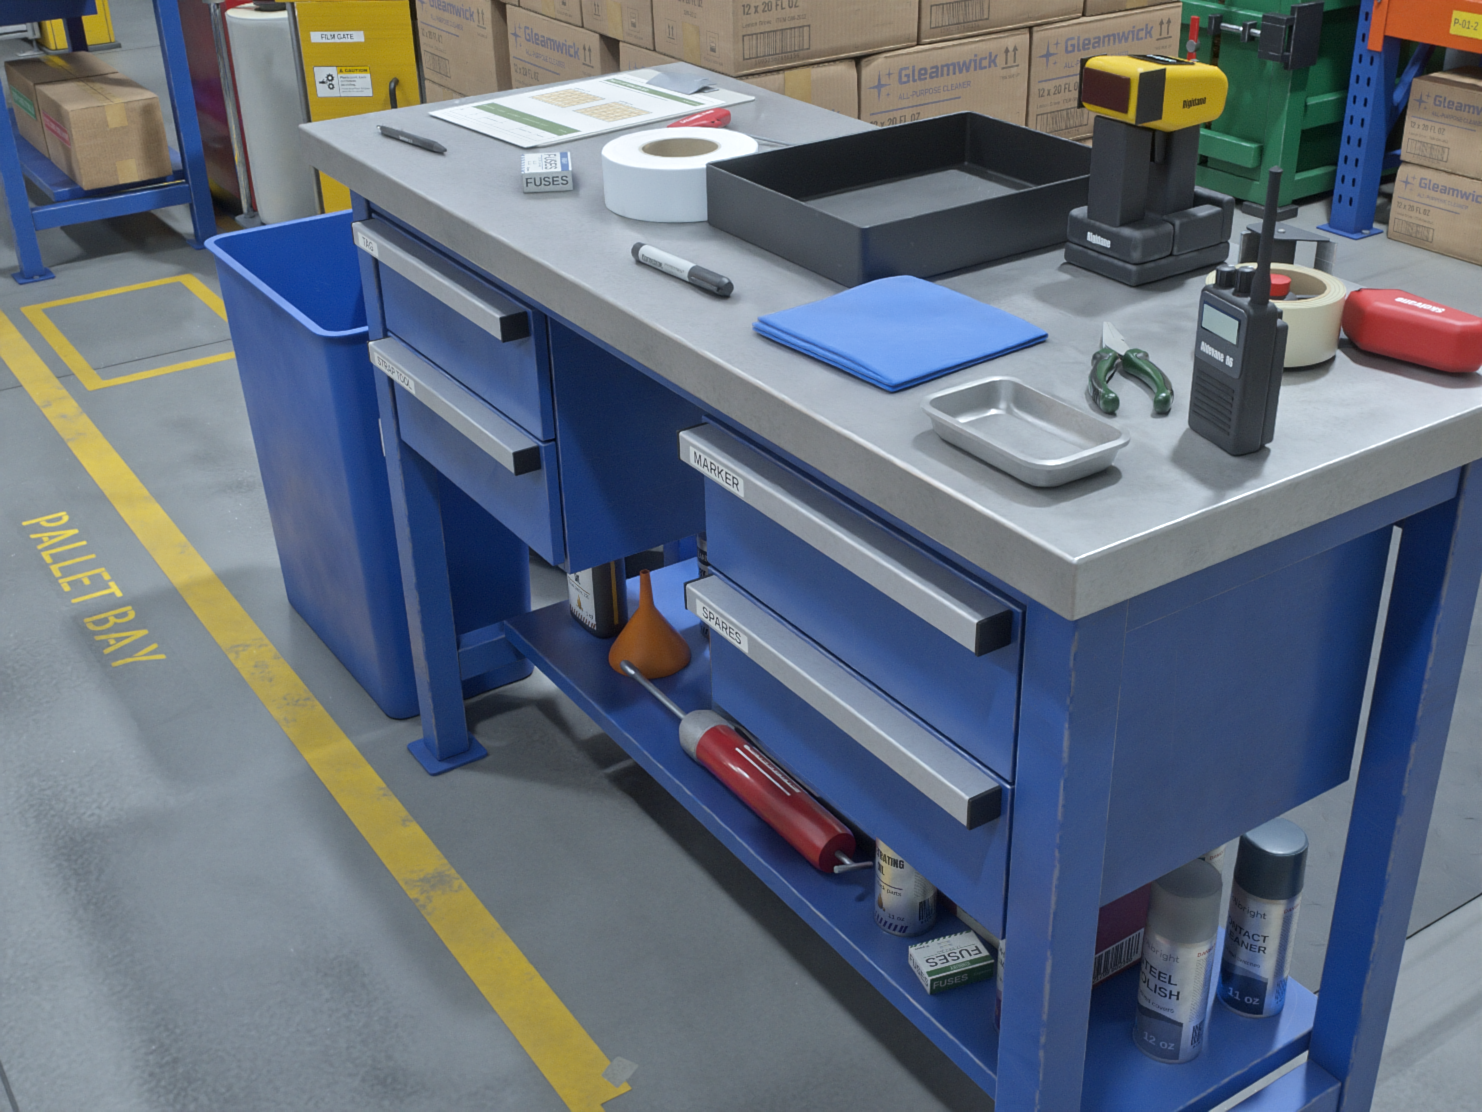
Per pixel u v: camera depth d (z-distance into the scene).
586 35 2.825
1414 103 4.196
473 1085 1.880
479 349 1.866
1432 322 1.271
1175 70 1.413
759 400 1.306
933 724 1.309
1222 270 1.148
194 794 2.368
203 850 2.257
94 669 2.664
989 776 1.264
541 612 2.392
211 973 2.048
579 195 1.748
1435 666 1.410
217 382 3.693
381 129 1.976
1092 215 1.483
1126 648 1.256
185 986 2.029
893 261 1.471
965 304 1.409
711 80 2.187
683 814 2.304
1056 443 1.183
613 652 2.262
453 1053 1.923
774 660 1.432
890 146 1.741
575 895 2.160
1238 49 4.476
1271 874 1.585
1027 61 2.787
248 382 2.608
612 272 1.534
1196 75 1.425
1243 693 1.366
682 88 2.122
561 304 1.555
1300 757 1.453
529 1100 1.859
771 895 2.152
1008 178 1.755
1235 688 1.356
